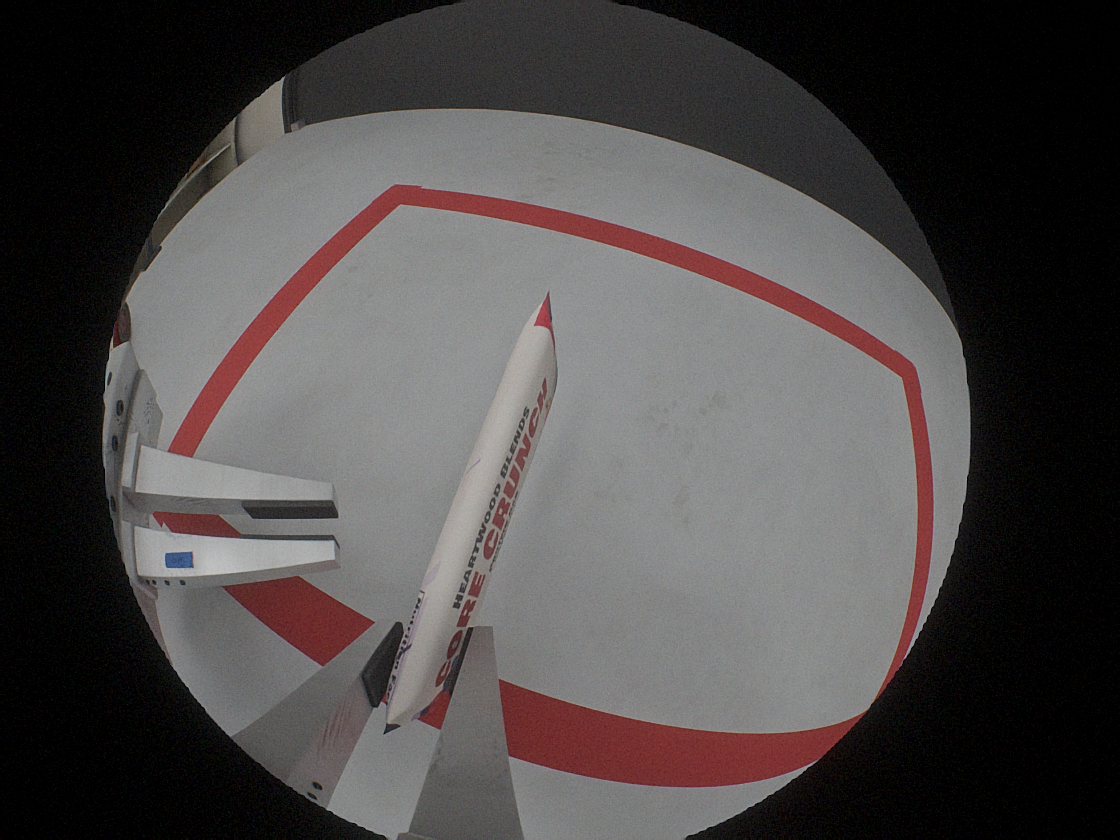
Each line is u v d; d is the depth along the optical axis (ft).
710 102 1.425
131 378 0.319
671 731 0.538
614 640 0.628
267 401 0.843
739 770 0.470
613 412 0.850
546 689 0.584
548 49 1.438
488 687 0.283
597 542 0.715
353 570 0.670
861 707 0.467
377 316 0.975
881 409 0.890
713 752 0.505
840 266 1.245
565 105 1.758
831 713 0.497
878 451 0.820
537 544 0.711
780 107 1.214
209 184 3.620
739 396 0.883
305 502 0.371
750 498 0.759
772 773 0.442
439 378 0.881
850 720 0.455
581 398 0.865
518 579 0.679
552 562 0.696
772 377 0.917
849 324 1.058
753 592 0.663
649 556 0.703
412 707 0.308
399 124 1.809
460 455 0.792
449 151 1.518
